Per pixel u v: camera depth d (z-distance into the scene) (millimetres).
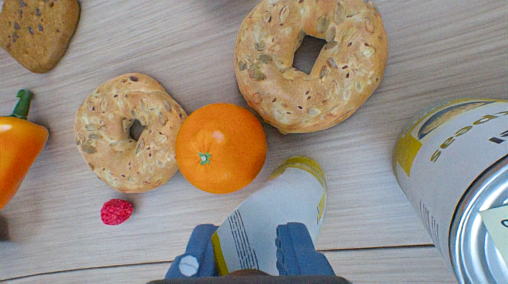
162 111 209
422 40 179
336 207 213
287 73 185
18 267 316
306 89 178
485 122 115
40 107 269
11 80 271
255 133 178
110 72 242
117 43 235
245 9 203
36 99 268
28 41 240
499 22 169
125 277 282
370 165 200
